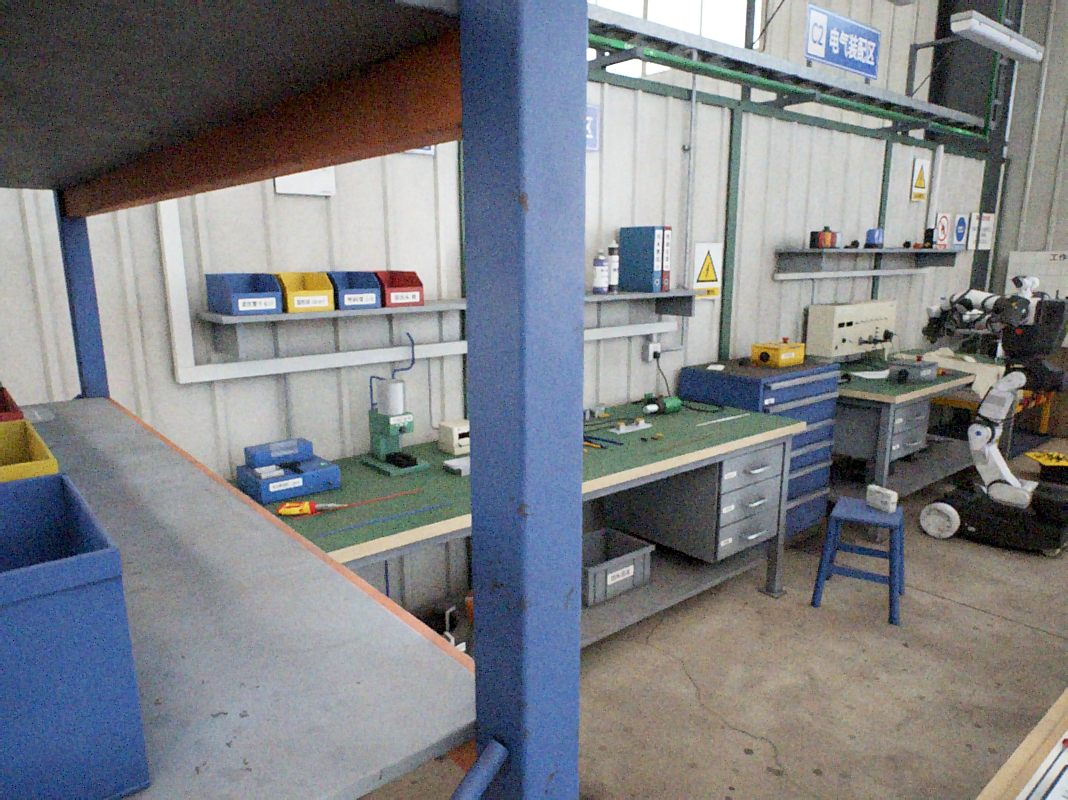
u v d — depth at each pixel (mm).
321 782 359
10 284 2035
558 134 318
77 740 331
